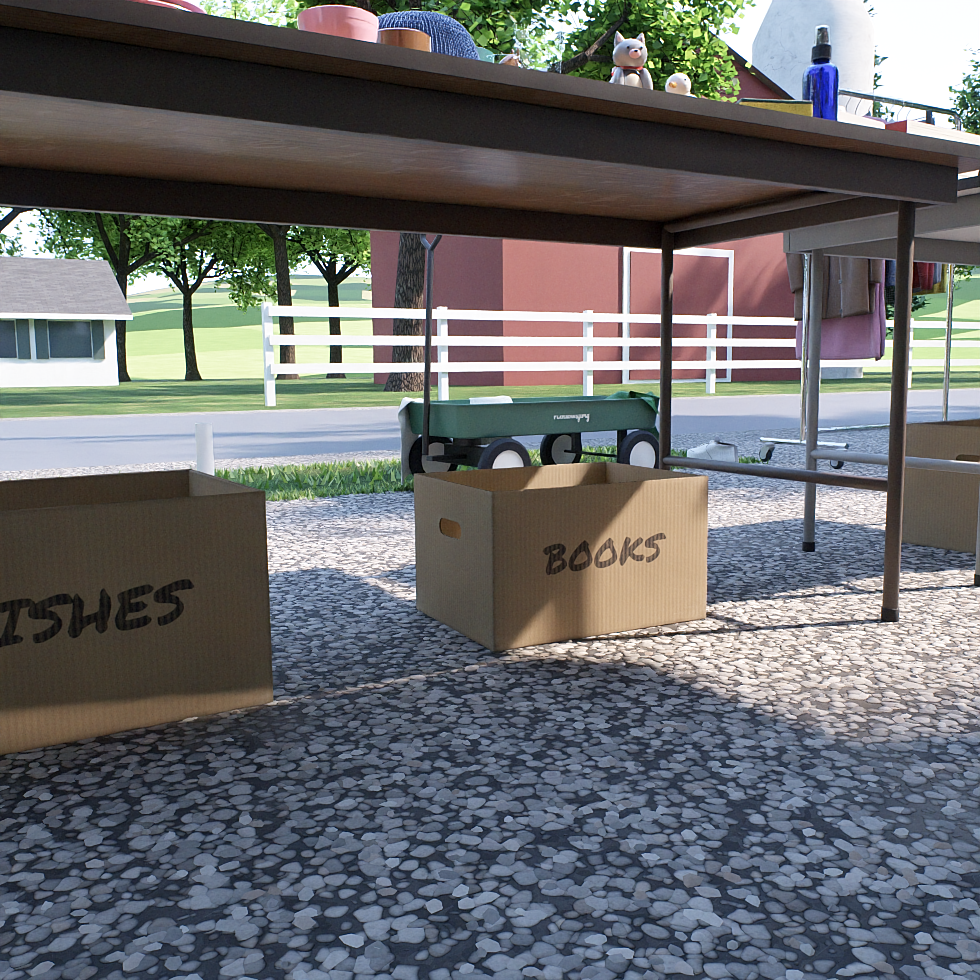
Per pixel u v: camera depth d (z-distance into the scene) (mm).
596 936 712
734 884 786
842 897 765
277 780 996
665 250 1995
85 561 1093
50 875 812
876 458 2010
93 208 1479
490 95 1077
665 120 1195
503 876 803
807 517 2180
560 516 1463
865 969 674
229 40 891
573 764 1023
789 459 4352
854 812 911
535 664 1377
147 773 1017
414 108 1041
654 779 988
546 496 1448
